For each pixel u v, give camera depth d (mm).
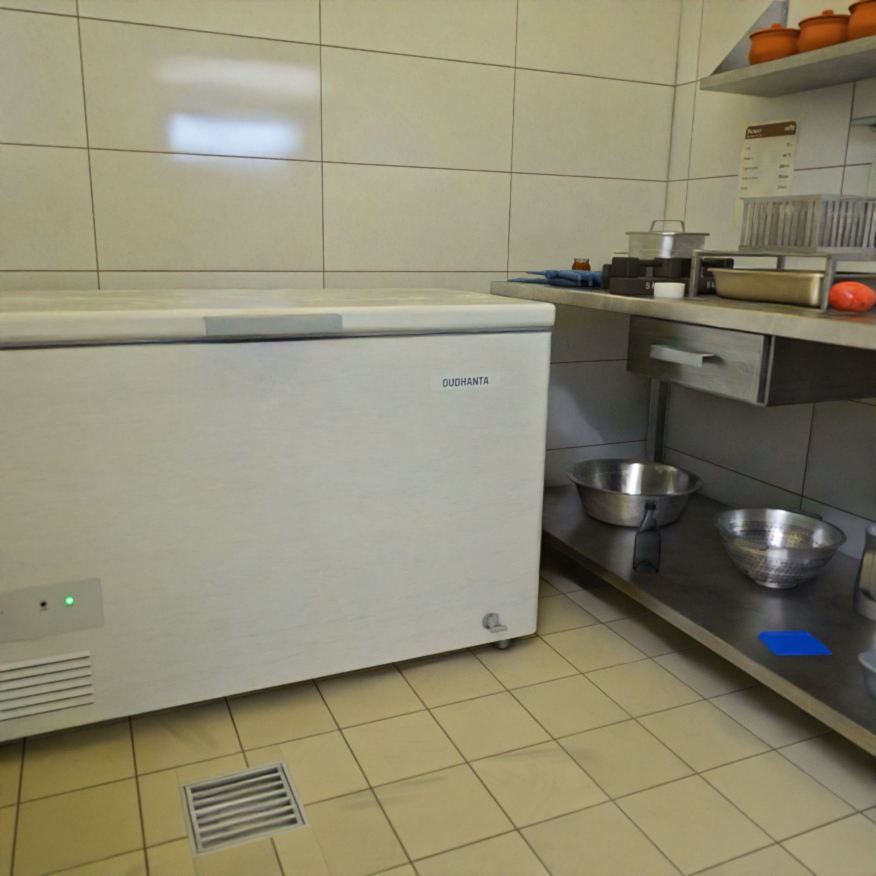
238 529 1625
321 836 1381
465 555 1858
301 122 2198
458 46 2327
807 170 2200
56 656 1535
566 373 2722
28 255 2006
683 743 1657
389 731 1679
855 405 2119
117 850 1341
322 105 2211
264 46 2119
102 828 1390
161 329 1478
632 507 2276
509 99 2425
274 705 1765
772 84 2101
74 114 1979
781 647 1642
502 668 1935
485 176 2449
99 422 1474
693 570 2030
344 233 2313
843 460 2166
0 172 1943
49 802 1451
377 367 1669
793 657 1609
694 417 2686
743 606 1833
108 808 1439
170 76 2045
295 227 2254
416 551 1803
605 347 2763
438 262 2448
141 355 1478
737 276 1731
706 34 2503
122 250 2089
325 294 1966
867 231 1633
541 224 2561
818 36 1933
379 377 1676
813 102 2166
